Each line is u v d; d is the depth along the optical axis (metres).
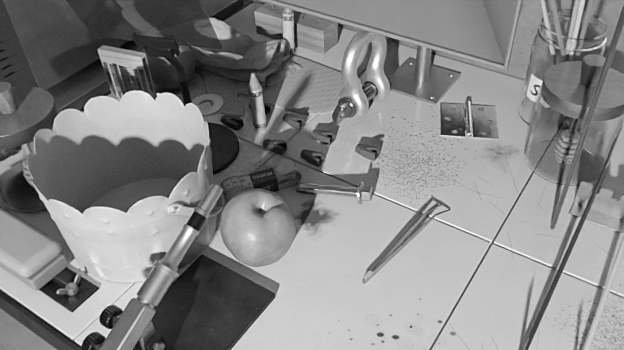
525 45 0.867
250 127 0.833
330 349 0.570
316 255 0.657
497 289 0.616
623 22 0.501
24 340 1.493
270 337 0.581
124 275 0.624
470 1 0.645
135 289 0.629
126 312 0.504
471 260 0.645
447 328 0.583
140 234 0.579
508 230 0.676
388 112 0.850
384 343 0.573
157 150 0.730
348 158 0.777
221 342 0.569
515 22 0.562
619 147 0.778
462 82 0.901
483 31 0.623
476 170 0.753
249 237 0.599
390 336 0.578
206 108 0.870
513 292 0.613
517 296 0.609
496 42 0.613
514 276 0.628
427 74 0.888
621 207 0.671
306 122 0.838
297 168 0.734
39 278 0.621
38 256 0.615
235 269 0.645
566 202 0.707
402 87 0.889
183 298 0.609
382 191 0.729
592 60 0.661
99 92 0.930
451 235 0.673
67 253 0.669
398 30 0.653
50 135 0.647
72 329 0.594
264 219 0.605
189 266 0.640
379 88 0.840
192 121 0.678
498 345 0.568
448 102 0.864
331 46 0.984
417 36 0.642
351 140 0.805
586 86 0.675
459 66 0.935
